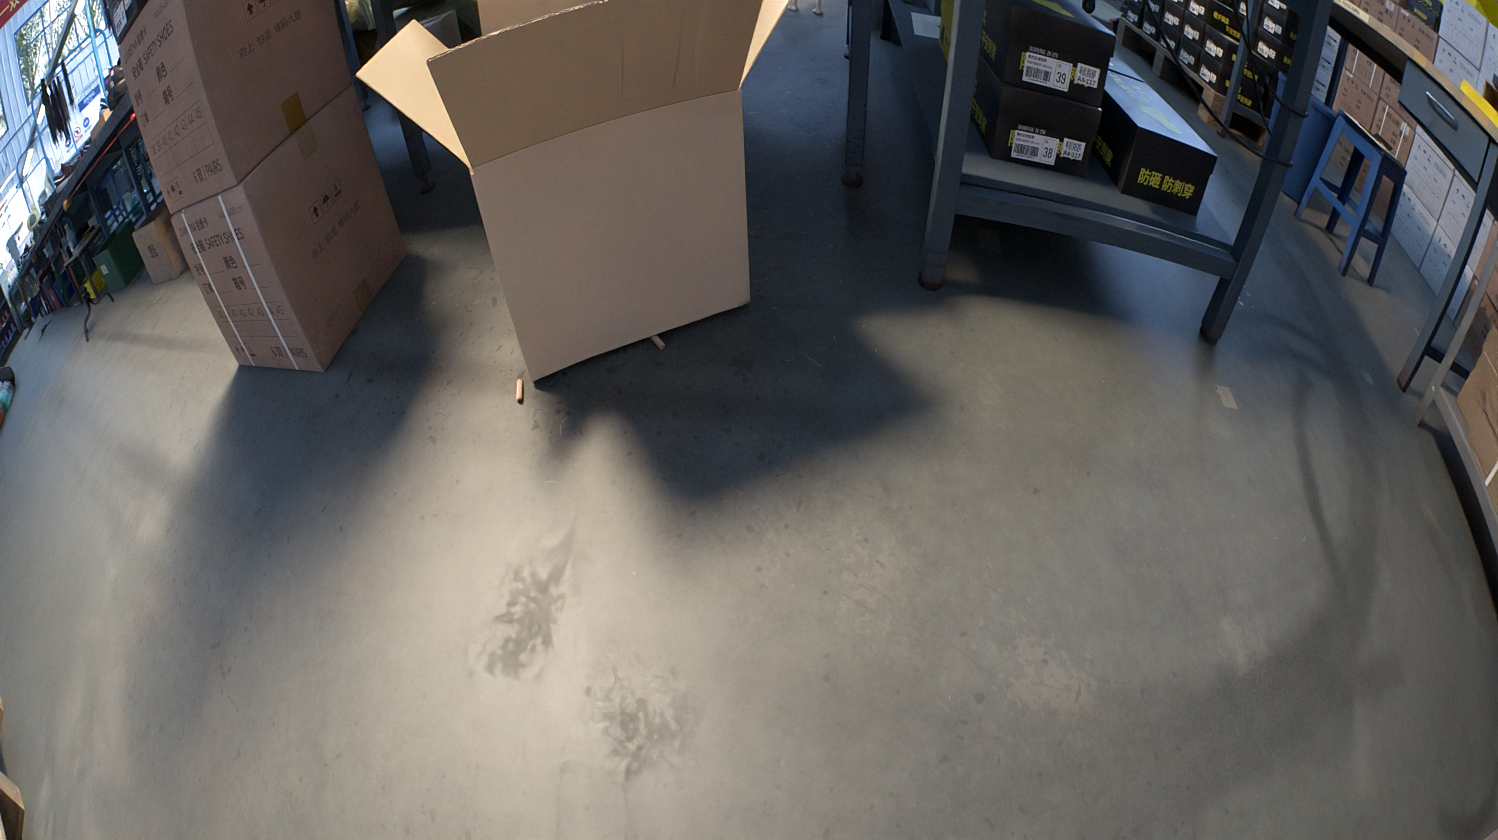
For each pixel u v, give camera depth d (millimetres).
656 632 583
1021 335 863
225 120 525
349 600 586
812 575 622
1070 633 556
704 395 793
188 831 334
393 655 548
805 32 2001
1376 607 472
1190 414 750
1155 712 483
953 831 445
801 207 1106
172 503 661
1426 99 499
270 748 446
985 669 542
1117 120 809
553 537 655
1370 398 763
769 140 1316
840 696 537
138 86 428
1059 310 906
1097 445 719
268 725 463
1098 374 807
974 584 604
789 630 583
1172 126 773
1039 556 620
